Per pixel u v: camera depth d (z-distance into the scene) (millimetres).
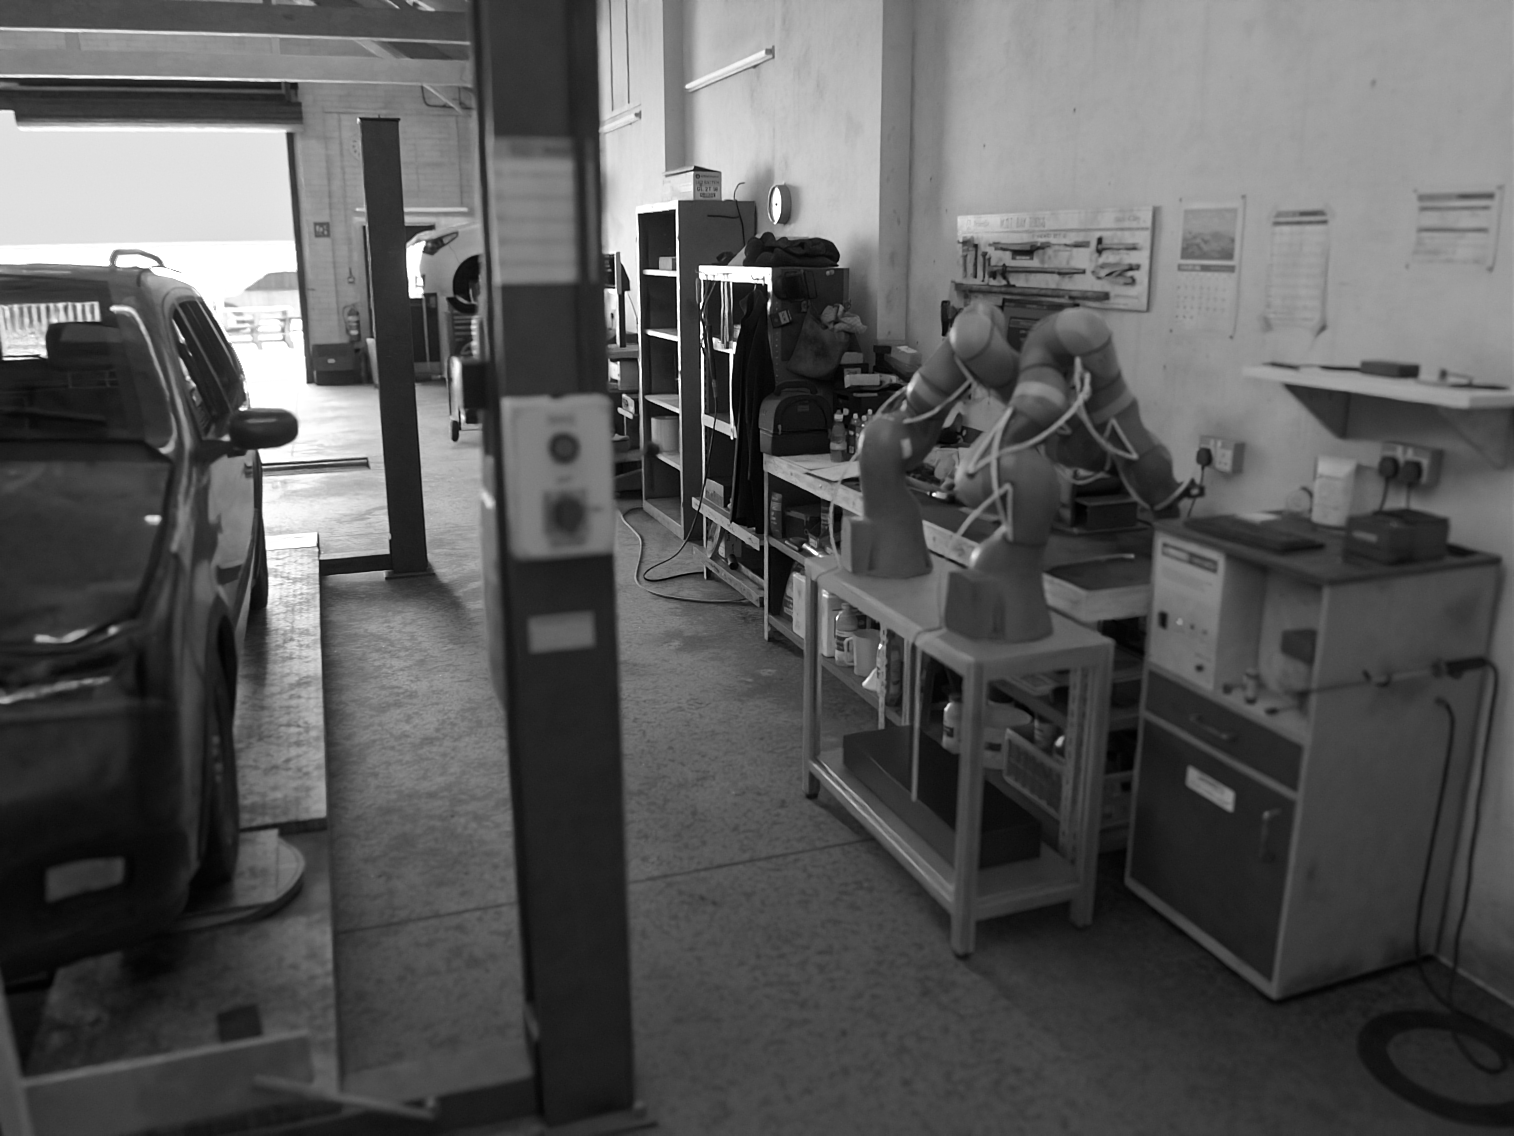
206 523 2932
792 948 2932
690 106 7756
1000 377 3068
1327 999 2700
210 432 3742
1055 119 4030
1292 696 2708
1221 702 2747
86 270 3557
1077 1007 2690
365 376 15780
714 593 5997
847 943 2953
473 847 3432
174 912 2359
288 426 3252
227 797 3012
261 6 9415
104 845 2189
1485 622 2606
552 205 1894
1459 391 2417
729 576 5699
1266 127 3140
